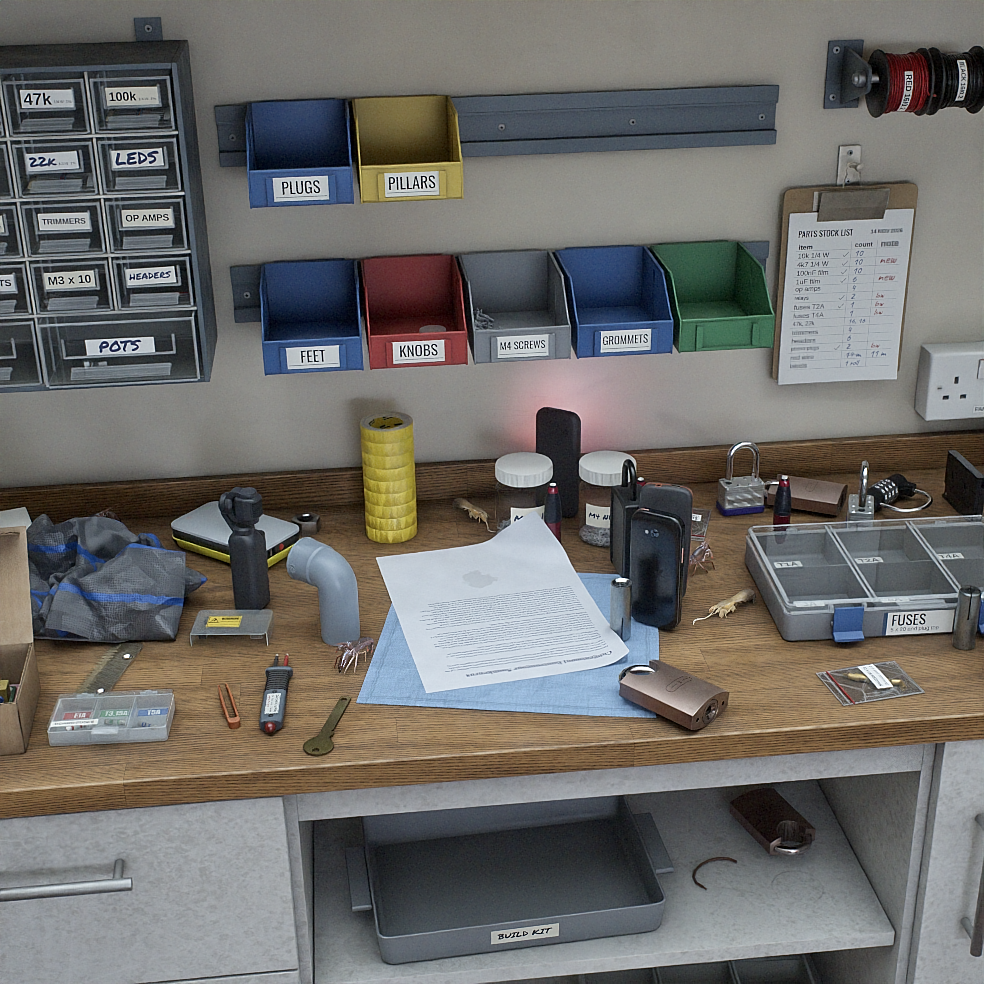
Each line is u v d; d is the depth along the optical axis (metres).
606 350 1.626
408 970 1.521
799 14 1.671
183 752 1.371
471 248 1.741
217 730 1.402
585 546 1.731
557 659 1.503
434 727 1.401
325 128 1.650
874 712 1.412
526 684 1.463
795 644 1.526
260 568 1.584
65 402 1.764
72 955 1.416
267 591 1.606
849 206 1.738
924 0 1.680
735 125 1.712
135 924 1.409
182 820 1.366
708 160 1.728
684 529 1.503
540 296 1.759
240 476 1.816
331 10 1.614
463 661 1.502
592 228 1.747
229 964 1.442
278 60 1.629
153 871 1.386
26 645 1.449
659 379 1.836
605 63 1.669
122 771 1.346
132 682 1.481
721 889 1.625
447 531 1.773
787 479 1.686
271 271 1.710
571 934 1.545
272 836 1.385
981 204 1.788
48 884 1.344
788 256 1.763
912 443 1.894
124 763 1.357
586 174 1.719
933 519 1.780
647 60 1.673
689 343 1.635
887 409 1.888
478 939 1.526
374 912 1.539
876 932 1.561
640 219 1.749
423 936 1.511
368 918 1.593
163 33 1.604
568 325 1.614
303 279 1.718
